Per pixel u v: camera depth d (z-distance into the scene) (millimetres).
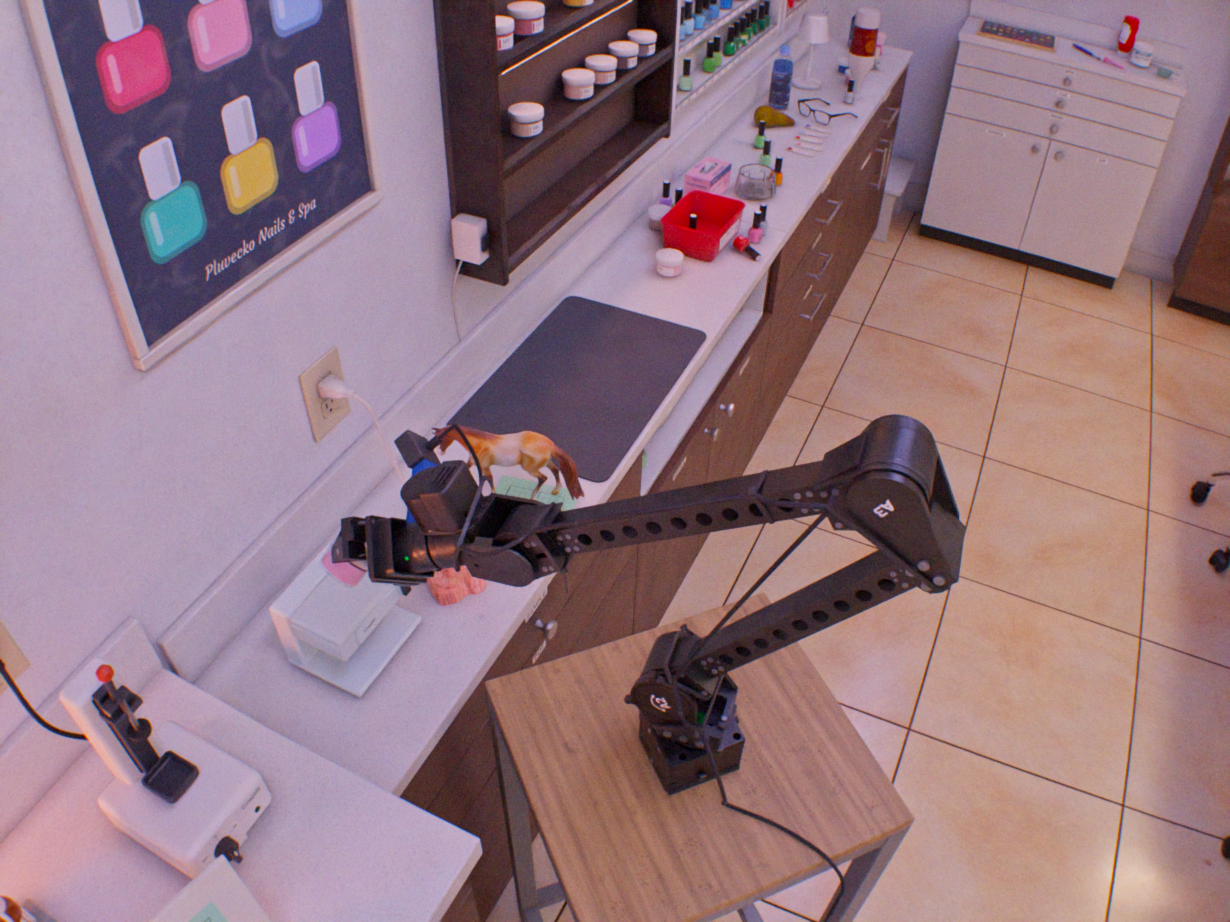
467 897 1090
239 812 947
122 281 910
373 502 1475
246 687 1211
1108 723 2109
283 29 1007
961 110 3390
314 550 1391
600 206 2005
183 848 895
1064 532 2585
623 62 1727
